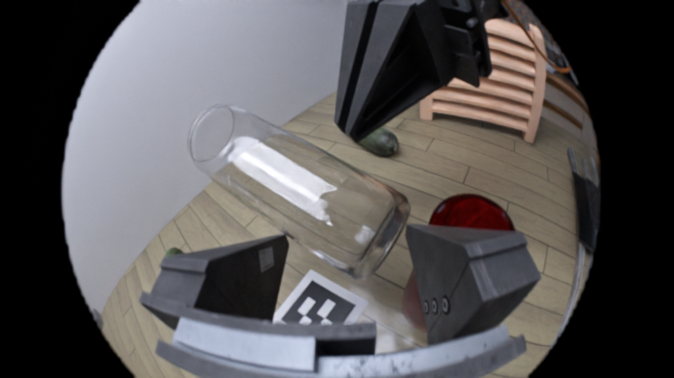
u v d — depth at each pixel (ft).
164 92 1.103
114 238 1.045
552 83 2.388
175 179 1.396
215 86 1.393
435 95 1.467
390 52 0.345
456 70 0.416
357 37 0.396
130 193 1.116
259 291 0.337
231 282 0.262
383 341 0.709
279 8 1.457
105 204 0.948
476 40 0.316
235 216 1.332
